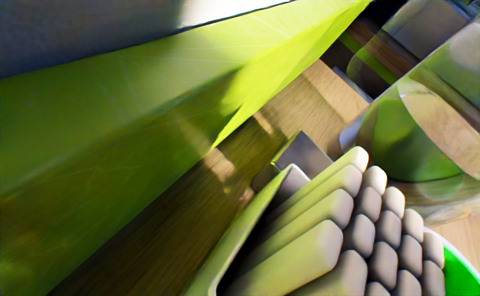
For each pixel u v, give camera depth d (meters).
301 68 0.304
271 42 0.115
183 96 0.072
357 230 0.103
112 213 0.107
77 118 0.055
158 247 0.158
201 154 0.183
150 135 0.072
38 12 0.052
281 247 0.116
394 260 0.104
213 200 0.190
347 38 0.715
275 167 0.196
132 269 0.147
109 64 0.067
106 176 0.070
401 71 0.669
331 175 0.131
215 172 0.204
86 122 0.055
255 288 0.106
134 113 0.062
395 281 0.100
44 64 0.062
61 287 0.132
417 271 0.110
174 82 0.073
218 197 0.193
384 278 0.099
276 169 0.196
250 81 0.124
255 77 0.126
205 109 0.097
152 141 0.077
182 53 0.082
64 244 0.088
